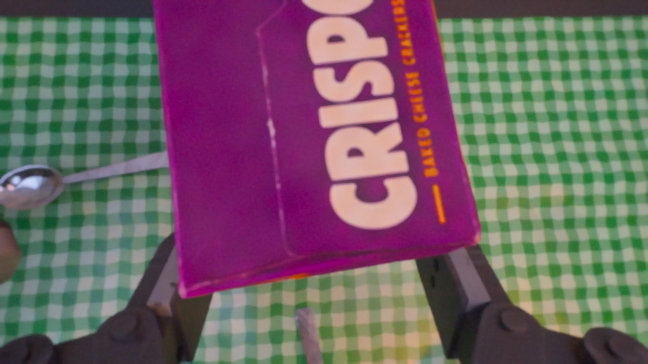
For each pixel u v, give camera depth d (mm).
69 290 268
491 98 312
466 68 315
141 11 303
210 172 74
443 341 99
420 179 77
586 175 301
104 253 273
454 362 278
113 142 285
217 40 78
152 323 80
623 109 319
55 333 263
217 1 80
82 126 286
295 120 76
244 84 77
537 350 74
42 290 267
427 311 282
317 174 75
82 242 273
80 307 266
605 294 293
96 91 290
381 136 77
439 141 78
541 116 312
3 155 278
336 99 78
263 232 73
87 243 273
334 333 275
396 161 77
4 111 283
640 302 295
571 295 291
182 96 76
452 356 97
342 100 78
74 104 288
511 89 314
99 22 299
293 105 77
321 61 79
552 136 309
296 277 74
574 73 320
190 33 78
